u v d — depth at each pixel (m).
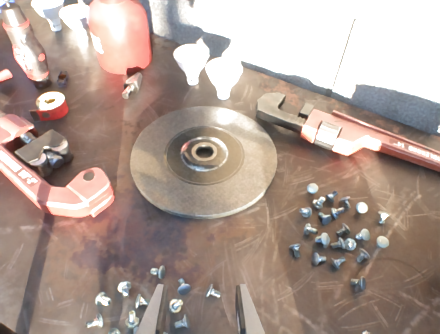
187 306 0.328
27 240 0.365
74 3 0.688
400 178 0.437
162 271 0.340
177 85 0.538
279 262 0.359
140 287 0.338
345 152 0.446
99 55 0.540
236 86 0.542
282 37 0.514
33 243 0.363
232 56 0.583
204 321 0.320
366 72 0.484
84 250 0.360
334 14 0.455
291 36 0.506
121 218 0.385
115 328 0.307
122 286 0.329
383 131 0.467
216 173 0.421
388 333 0.320
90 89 0.525
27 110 0.490
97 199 0.373
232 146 0.450
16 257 0.353
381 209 0.406
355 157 0.456
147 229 0.378
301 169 0.440
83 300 0.328
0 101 0.500
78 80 0.537
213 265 0.355
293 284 0.345
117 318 0.319
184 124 0.473
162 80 0.545
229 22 0.542
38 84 0.513
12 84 0.526
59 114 0.478
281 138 0.474
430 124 0.488
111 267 0.349
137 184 0.406
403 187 0.428
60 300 0.327
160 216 0.389
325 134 0.443
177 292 0.336
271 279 0.348
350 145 0.437
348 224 0.391
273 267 0.356
